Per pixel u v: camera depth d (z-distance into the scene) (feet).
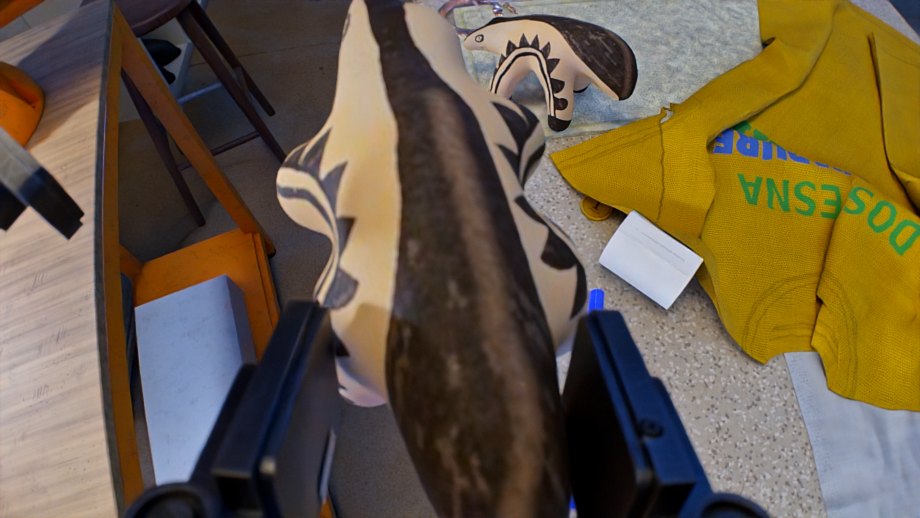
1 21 1.500
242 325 3.634
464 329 0.259
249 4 6.525
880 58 1.519
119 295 1.642
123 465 1.305
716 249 1.212
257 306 3.897
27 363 1.365
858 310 1.091
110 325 1.518
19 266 1.530
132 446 1.390
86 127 1.825
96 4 2.244
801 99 1.439
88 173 1.711
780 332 1.110
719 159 1.325
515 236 0.294
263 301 3.917
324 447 0.288
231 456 0.190
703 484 0.223
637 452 0.212
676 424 0.256
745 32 1.598
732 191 1.289
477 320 0.261
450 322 0.260
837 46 1.569
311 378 0.256
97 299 1.479
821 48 1.485
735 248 1.211
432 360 0.260
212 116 5.532
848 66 1.519
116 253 1.715
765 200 1.275
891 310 1.096
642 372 0.252
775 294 1.149
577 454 0.293
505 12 1.634
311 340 0.264
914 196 1.230
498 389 0.255
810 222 1.240
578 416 0.297
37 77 2.000
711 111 1.321
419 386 0.264
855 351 1.066
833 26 1.638
